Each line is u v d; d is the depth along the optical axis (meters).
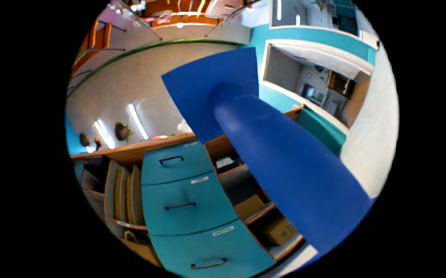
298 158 0.090
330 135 0.825
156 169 0.338
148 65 1.618
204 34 1.489
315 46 0.773
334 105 2.366
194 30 1.340
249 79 0.351
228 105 0.213
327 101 2.707
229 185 0.579
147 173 0.300
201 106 0.319
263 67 1.888
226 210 0.250
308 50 0.987
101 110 1.019
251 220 0.220
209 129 0.393
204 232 0.154
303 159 0.086
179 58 1.988
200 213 0.224
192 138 0.545
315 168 0.071
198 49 2.090
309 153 0.087
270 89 1.905
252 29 1.744
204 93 0.299
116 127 0.740
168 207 0.189
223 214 0.233
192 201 0.262
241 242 0.125
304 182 0.070
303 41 0.900
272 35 1.370
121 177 0.219
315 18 1.468
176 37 1.261
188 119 0.320
